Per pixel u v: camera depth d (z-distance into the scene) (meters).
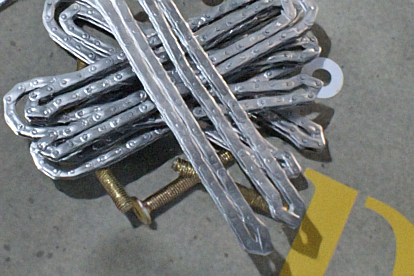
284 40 0.546
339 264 0.542
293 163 0.542
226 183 0.509
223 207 0.505
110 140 0.535
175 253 0.542
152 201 0.540
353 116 0.570
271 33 0.547
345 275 0.540
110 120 0.522
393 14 0.593
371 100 0.574
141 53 0.531
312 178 0.557
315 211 0.551
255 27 0.566
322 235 0.546
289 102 0.540
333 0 0.595
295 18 0.569
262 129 0.567
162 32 0.532
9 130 0.563
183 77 0.530
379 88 0.577
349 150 0.564
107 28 0.576
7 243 0.541
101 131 0.520
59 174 0.526
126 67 0.545
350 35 0.587
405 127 0.569
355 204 0.553
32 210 0.548
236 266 0.540
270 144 0.546
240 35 0.563
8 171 0.555
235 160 0.560
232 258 0.541
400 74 0.580
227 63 0.538
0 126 0.563
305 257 0.542
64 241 0.542
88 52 0.564
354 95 0.575
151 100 0.528
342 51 0.584
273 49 0.548
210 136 0.551
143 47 0.528
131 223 0.547
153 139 0.541
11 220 0.546
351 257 0.543
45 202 0.549
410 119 0.571
